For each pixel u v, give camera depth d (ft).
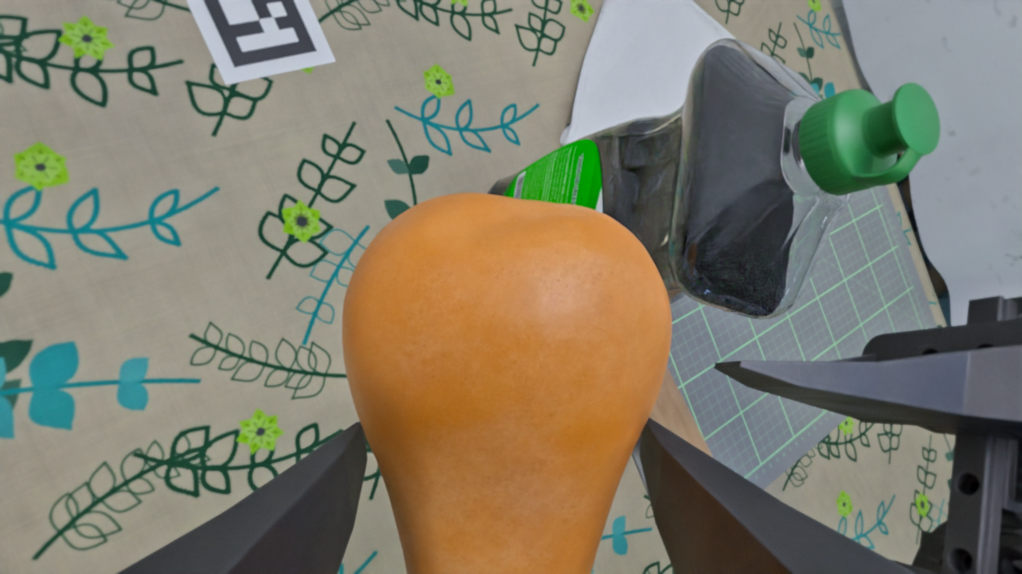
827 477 1.714
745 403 1.586
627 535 1.366
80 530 0.904
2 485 0.869
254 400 1.040
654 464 0.369
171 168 1.027
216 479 0.997
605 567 1.328
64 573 0.889
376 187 1.195
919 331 0.554
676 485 0.333
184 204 1.029
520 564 0.314
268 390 1.052
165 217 1.013
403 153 1.231
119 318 0.963
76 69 0.980
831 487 1.716
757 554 0.253
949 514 0.493
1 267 0.901
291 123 1.132
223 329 1.032
